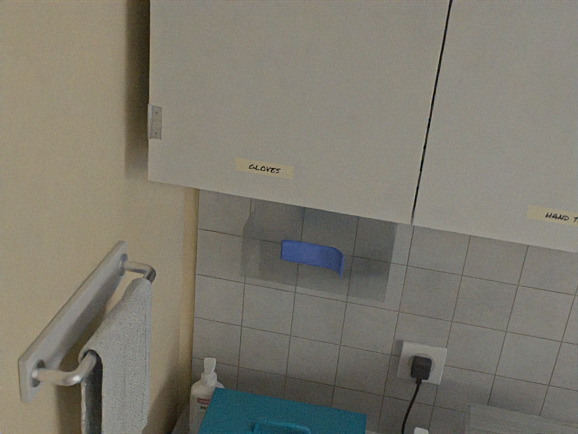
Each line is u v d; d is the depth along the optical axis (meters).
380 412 1.634
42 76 0.876
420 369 1.529
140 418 1.177
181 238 1.550
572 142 1.012
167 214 1.430
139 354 1.113
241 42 1.042
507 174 1.046
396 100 1.034
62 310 1.030
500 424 1.392
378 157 1.072
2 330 0.885
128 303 1.082
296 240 1.502
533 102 1.000
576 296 1.436
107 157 1.103
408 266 1.478
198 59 1.064
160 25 1.054
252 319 1.599
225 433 1.449
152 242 1.371
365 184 1.093
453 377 1.562
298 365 1.624
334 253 1.402
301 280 1.537
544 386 1.530
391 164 1.073
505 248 1.424
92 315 1.115
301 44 1.027
